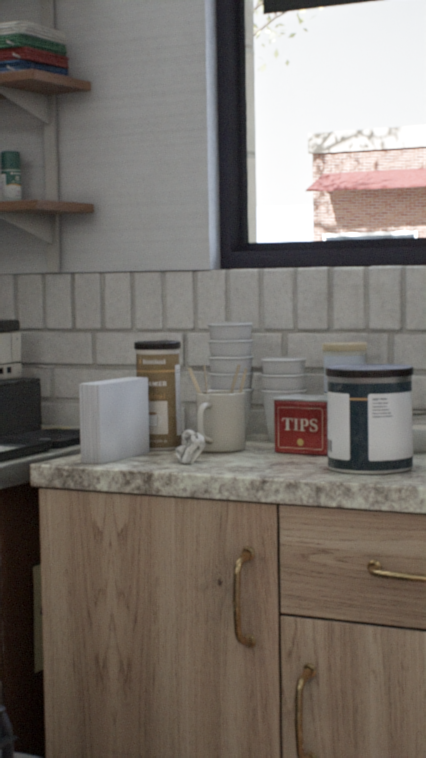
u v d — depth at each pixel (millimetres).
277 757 1958
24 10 2659
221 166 2526
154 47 2529
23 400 2558
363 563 1873
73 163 2631
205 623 1998
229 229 2528
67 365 2681
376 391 1936
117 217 2593
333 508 1889
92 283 2631
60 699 2132
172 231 2539
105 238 2609
